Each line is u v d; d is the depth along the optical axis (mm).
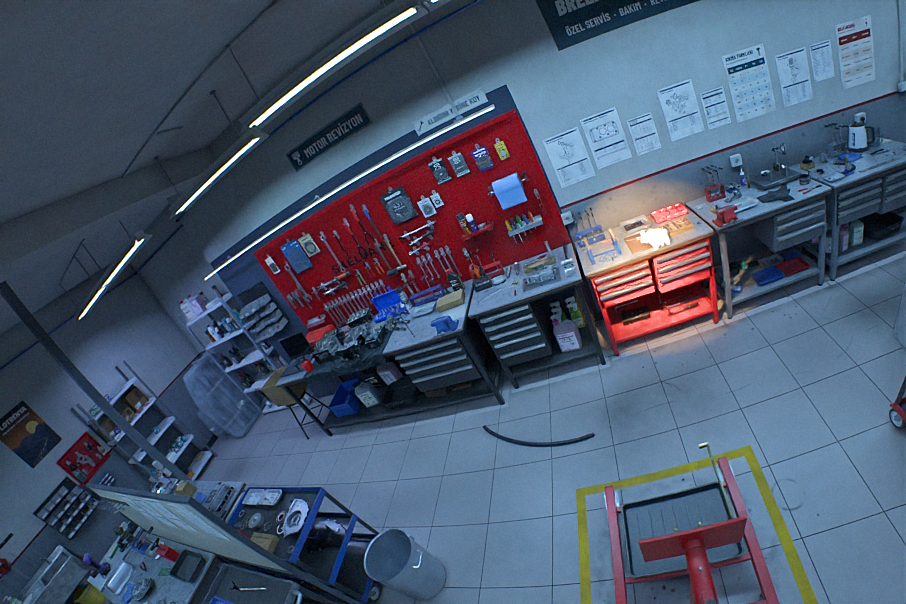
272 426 4659
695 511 1469
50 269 2492
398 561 2037
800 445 1529
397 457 3128
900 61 1613
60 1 637
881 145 1844
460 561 2026
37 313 3139
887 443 1217
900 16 1454
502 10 2158
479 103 2554
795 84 1970
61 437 3029
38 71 787
